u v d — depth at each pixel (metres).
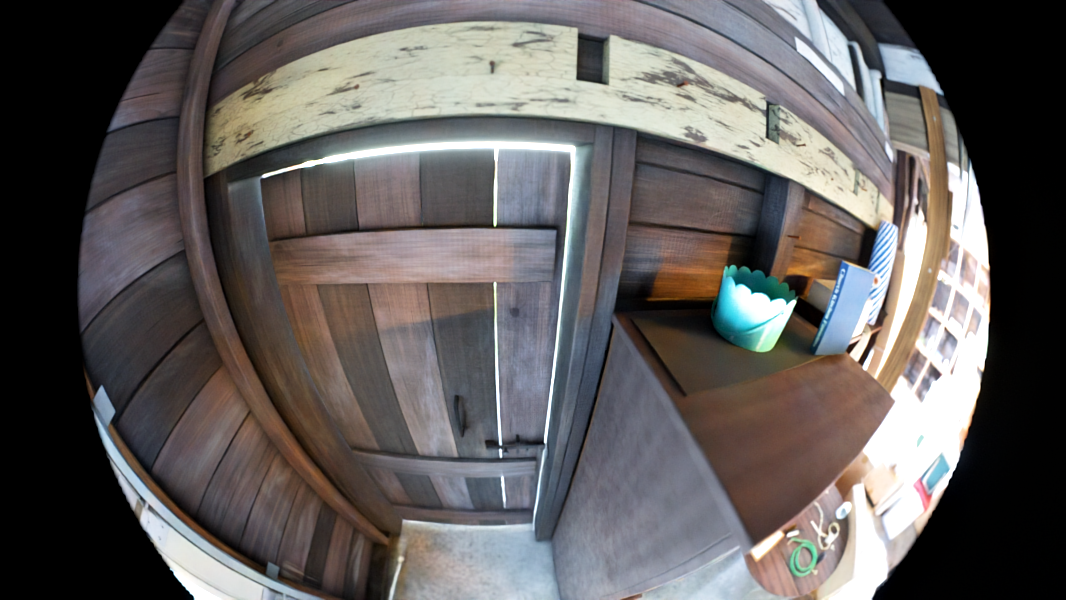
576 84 0.394
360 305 0.684
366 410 0.852
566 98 0.404
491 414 0.898
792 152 0.458
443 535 1.286
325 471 0.846
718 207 0.641
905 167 0.482
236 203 0.419
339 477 0.865
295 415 0.690
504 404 0.882
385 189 0.571
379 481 1.080
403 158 0.548
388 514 1.157
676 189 0.613
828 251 0.753
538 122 0.441
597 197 0.509
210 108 0.257
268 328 0.581
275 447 0.621
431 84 0.369
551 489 0.956
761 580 0.434
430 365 0.788
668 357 0.456
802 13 0.299
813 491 0.170
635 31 0.367
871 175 0.507
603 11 0.346
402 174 0.563
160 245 0.221
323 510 0.770
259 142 0.339
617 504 0.521
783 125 0.427
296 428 0.721
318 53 0.292
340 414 0.856
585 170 0.526
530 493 1.191
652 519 0.369
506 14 0.341
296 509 0.603
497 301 0.722
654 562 0.319
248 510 0.361
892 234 0.471
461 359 0.788
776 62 0.370
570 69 0.381
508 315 0.742
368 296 0.677
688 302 0.757
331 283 0.624
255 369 0.596
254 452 0.505
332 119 0.363
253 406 0.535
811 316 0.617
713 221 0.657
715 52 0.379
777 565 0.461
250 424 0.528
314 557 0.552
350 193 0.561
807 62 0.349
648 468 0.420
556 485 0.943
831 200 0.540
